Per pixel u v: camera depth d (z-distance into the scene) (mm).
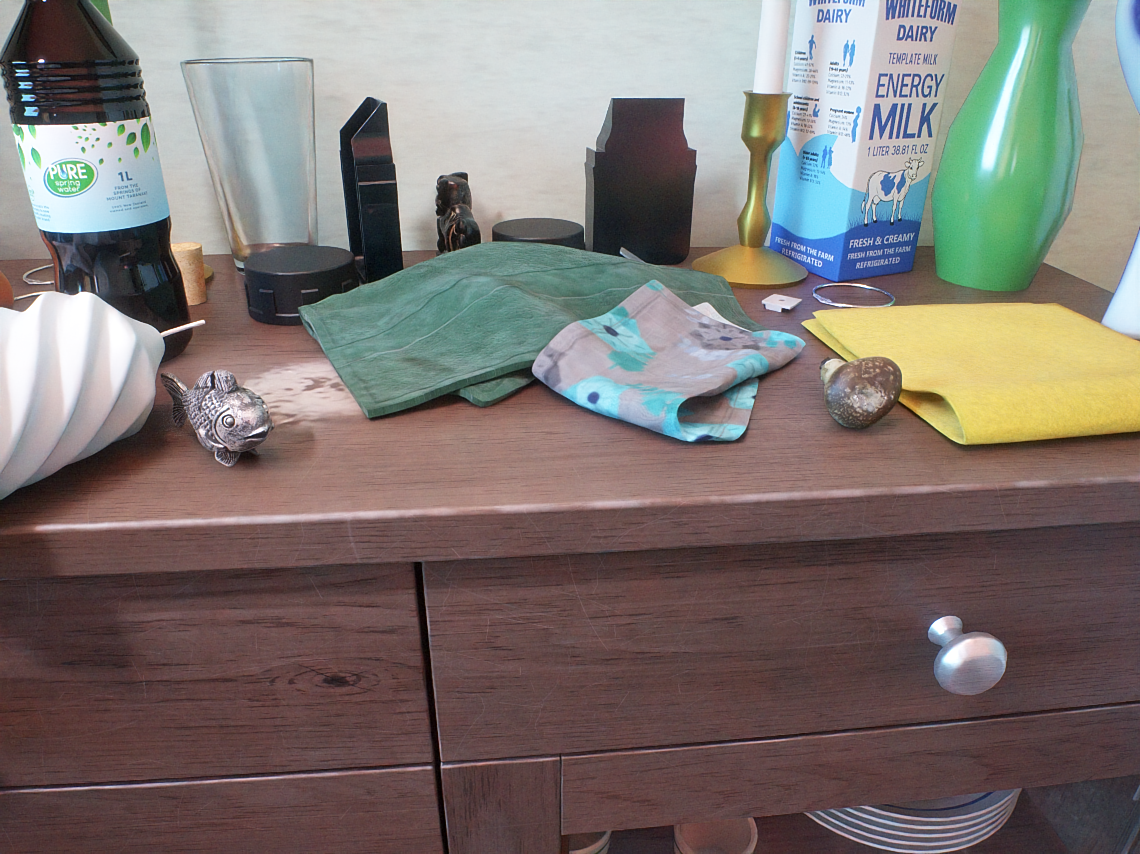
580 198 686
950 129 587
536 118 653
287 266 501
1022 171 548
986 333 475
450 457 353
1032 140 540
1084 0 517
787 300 548
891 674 400
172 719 362
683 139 601
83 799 379
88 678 347
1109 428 372
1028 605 390
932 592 378
